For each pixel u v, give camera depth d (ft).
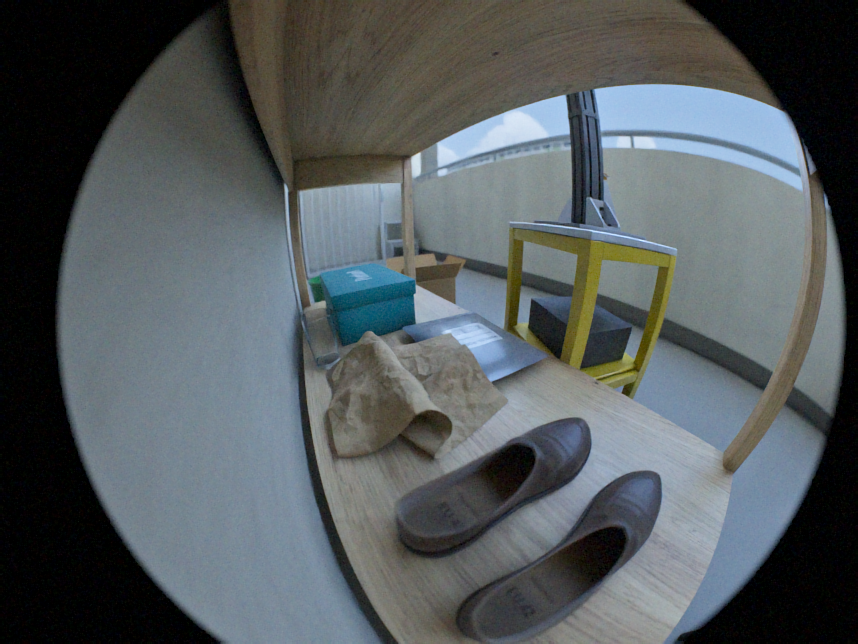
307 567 0.258
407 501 0.497
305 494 0.564
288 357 1.205
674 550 0.238
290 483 0.494
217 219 0.379
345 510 0.580
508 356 1.336
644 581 0.199
